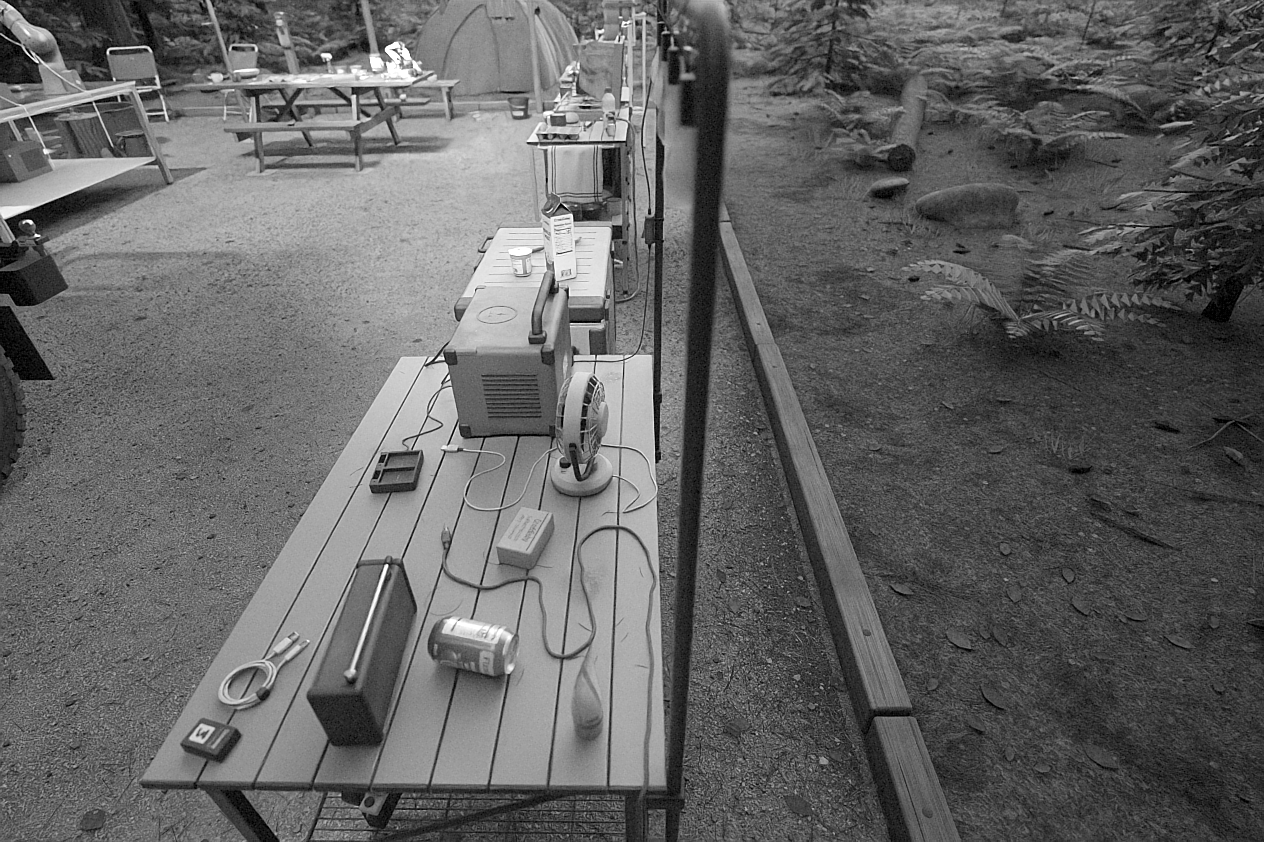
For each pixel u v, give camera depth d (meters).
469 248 4.327
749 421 2.608
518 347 1.217
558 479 1.187
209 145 7.269
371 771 0.776
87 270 4.115
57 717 1.590
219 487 2.315
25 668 1.706
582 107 3.728
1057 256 3.143
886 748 1.398
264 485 2.321
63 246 4.509
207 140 7.508
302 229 4.720
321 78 6.177
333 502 1.178
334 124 5.822
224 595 1.905
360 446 1.319
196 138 7.621
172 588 1.929
